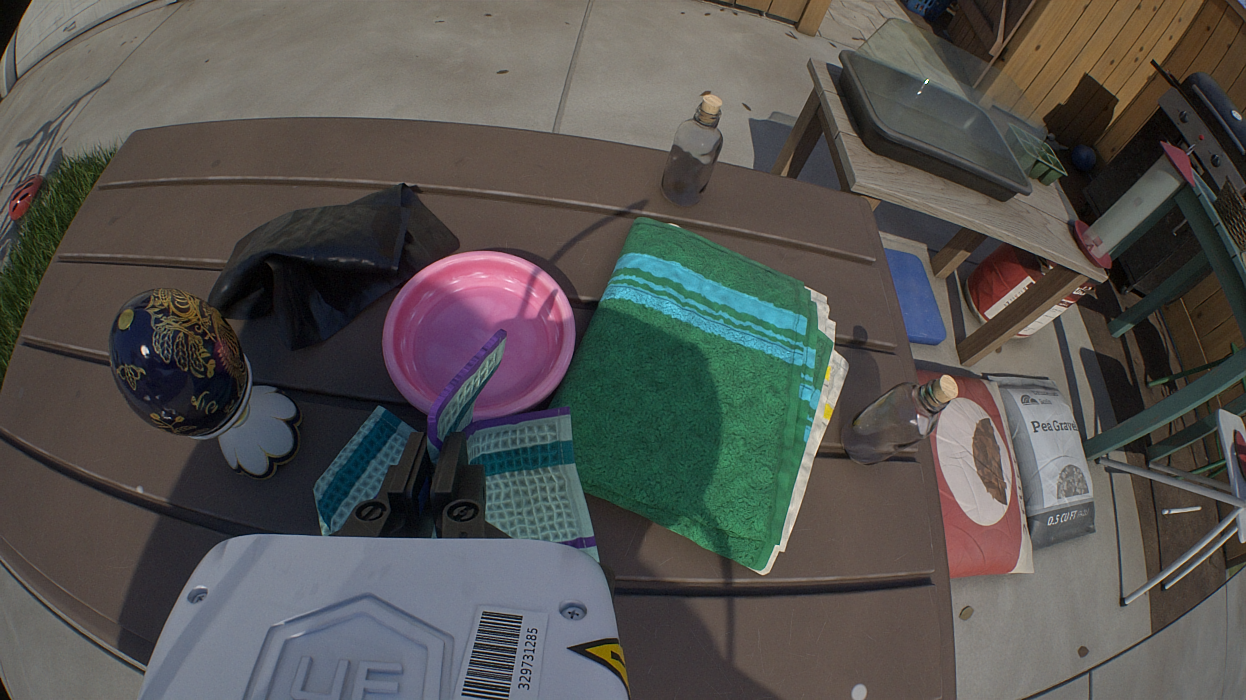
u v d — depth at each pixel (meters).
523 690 0.072
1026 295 0.976
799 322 0.359
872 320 0.417
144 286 0.285
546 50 1.440
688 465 0.293
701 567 0.295
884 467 0.354
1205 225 0.748
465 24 1.451
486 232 0.374
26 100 0.931
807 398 0.336
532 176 0.410
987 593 0.914
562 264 0.374
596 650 0.083
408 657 0.074
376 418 0.280
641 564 0.289
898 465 0.357
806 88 1.657
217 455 0.254
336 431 0.283
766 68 1.663
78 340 0.247
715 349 0.333
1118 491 1.144
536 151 0.425
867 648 0.289
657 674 0.261
